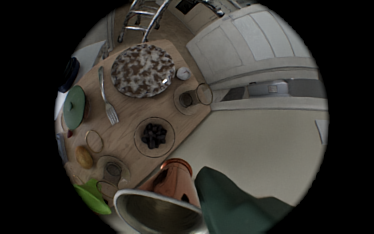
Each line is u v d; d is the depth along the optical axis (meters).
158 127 0.185
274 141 0.103
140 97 0.163
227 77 1.058
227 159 0.149
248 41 0.456
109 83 0.114
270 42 0.247
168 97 0.230
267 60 0.457
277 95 2.300
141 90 0.167
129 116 0.163
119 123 0.145
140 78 0.167
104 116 0.115
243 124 0.205
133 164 0.162
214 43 0.766
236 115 0.258
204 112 0.329
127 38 0.421
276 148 0.090
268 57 0.424
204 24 0.795
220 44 0.729
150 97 0.196
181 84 0.256
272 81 2.451
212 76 1.230
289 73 0.308
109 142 0.123
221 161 0.153
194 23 0.847
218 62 0.978
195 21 0.786
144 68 0.169
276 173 0.056
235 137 0.187
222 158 0.158
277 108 0.148
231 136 0.197
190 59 1.164
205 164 0.167
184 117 0.269
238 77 0.970
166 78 0.206
